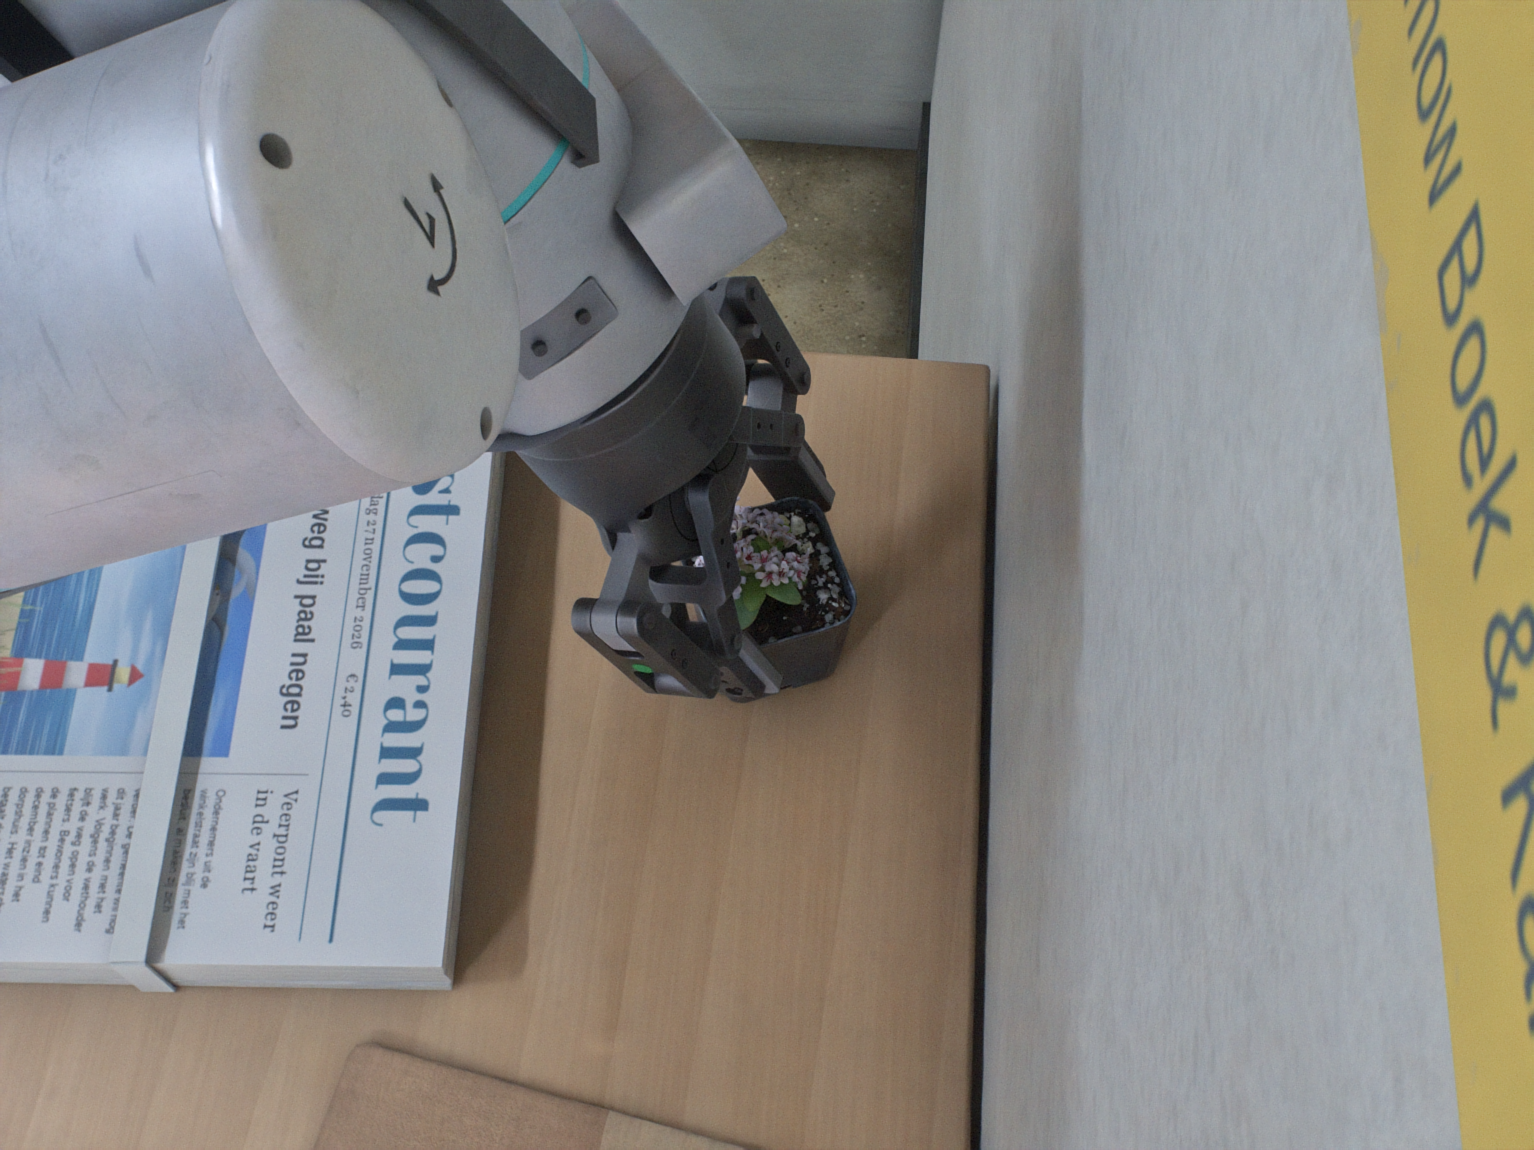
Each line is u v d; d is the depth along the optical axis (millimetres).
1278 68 286
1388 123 220
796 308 1696
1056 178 592
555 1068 610
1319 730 235
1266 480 273
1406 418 204
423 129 353
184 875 611
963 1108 603
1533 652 163
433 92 363
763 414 589
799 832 650
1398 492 205
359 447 324
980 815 691
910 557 705
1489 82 185
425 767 629
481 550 671
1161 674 346
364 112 332
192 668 640
